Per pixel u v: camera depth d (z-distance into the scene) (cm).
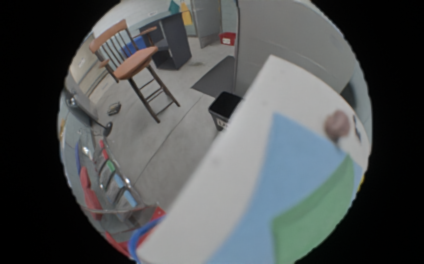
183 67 177.4
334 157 9.2
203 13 143.0
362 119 14.8
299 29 23.7
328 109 13.4
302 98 14.8
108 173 68.1
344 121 7.9
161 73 177.3
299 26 22.3
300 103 14.4
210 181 10.6
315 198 7.2
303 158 10.3
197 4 115.5
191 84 150.5
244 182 10.2
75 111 83.8
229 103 96.2
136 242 6.7
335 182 7.0
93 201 23.6
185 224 8.3
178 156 102.3
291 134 11.8
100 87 224.4
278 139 11.7
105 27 69.8
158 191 86.0
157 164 99.2
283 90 15.8
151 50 68.5
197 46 224.8
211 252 6.3
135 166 98.6
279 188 9.2
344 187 5.5
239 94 85.8
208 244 7.0
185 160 100.0
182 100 136.7
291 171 9.8
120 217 47.4
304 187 8.7
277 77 17.5
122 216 48.7
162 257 5.1
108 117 141.5
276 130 12.3
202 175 10.9
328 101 14.3
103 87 214.6
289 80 17.1
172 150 105.6
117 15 71.4
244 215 8.3
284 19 24.2
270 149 11.3
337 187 6.2
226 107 103.4
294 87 16.1
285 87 16.2
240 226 7.7
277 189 9.1
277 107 14.3
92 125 140.5
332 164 8.9
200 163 97.8
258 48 45.7
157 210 75.4
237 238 7.0
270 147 11.4
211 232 7.8
